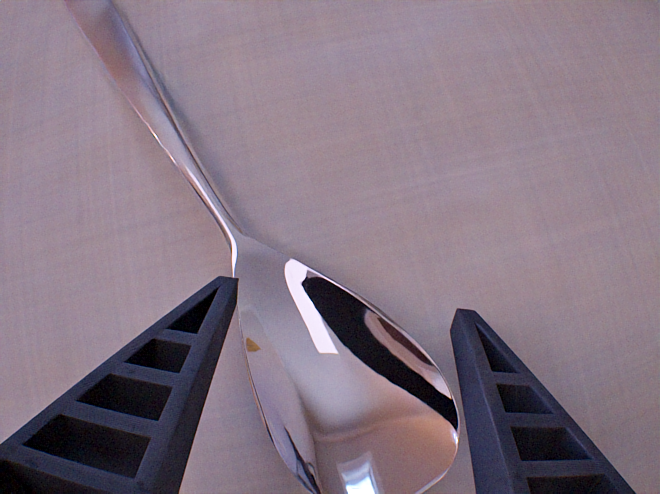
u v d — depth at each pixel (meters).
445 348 0.118
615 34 0.141
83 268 0.125
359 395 0.109
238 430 0.114
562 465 0.069
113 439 0.066
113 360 0.077
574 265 0.122
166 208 0.128
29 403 0.116
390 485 0.092
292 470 0.096
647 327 0.118
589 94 0.135
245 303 0.118
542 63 0.138
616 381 0.115
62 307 0.122
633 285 0.121
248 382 0.117
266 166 0.131
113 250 0.126
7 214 0.130
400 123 0.133
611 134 0.132
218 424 0.115
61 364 0.119
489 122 0.133
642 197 0.127
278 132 0.133
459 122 0.133
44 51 0.144
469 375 0.094
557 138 0.131
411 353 0.105
